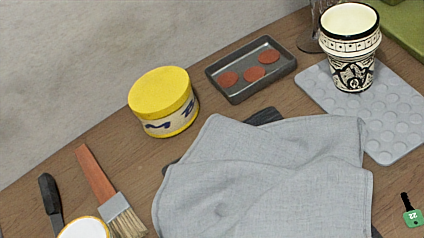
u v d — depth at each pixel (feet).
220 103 2.254
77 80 2.011
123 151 2.144
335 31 2.082
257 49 2.417
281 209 1.851
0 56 1.675
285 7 2.549
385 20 2.424
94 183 2.012
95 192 1.987
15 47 1.691
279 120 2.166
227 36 2.447
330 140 2.078
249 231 1.792
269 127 2.146
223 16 2.330
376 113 2.162
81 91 2.070
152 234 1.920
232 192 1.972
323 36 1.940
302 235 1.821
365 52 1.967
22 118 1.931
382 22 2.416
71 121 2.145
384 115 2.155
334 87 2.249
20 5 1.596
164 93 2.042
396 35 2.364
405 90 2.226
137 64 2.193
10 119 1.890
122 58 2.106
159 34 2.153
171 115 2.059
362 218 1.870
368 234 1.867
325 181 1.878
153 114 2.001
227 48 2.454
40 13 1.667
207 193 1.952
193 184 1.922
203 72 2.371
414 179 2.004
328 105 2.195
